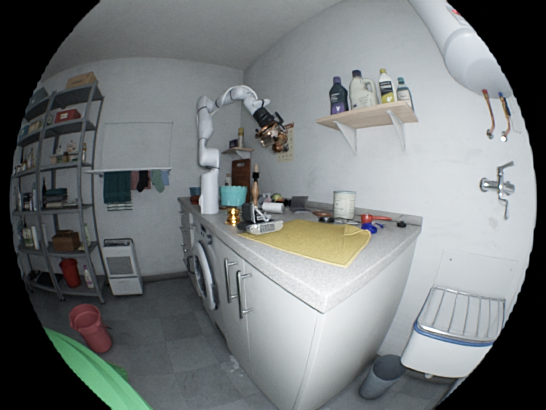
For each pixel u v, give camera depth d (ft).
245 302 1.840
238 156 6.696
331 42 3.047
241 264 1.832
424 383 1.147
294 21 3.589
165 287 5.170
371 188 2.851
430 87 1.696
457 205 1.636
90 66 2.863
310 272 1.080
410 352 1.150
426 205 2.062
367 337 1.591
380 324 1.801
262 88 5.466
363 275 1.025
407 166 2.289
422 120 1.962
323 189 3.742
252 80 6.010
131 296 4.154
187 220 4.636
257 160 5.852
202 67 5.635
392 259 1.352
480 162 1.257
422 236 2.108
